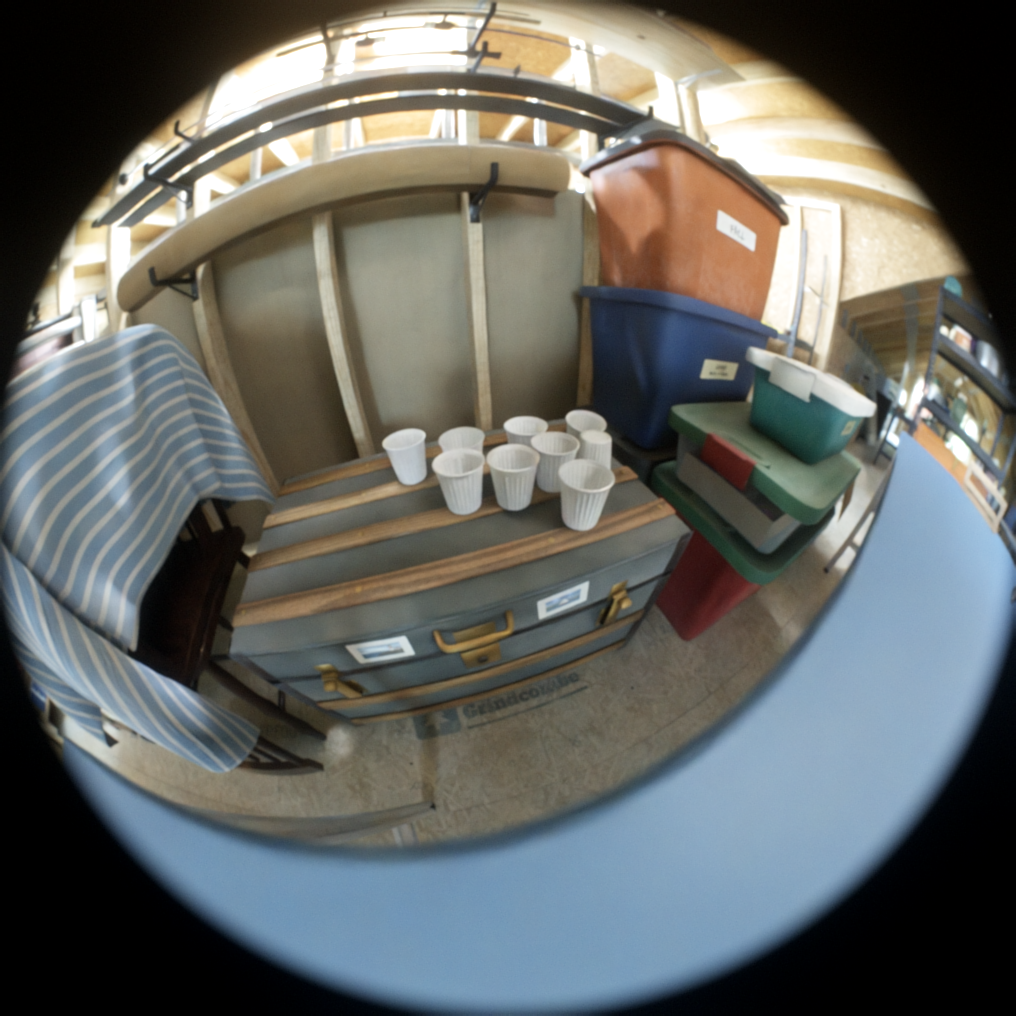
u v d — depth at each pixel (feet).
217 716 0.676
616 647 2.221
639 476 2.595
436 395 3.245
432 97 0.647
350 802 1.318
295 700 1.943
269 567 1.276
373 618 1.110
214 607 1.144
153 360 0.658
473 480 1.420
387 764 1.648
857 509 3.670
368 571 1.303
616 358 2.414
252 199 0.701
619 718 1.949
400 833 0.871
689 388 2.180
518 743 1.854
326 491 1.823
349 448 3.277
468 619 1.206
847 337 4.410
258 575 1.242
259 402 2.413
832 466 1.415
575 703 2.097
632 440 2.686
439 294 2.458
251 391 2.288
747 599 2.664
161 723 0.344
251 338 1.935
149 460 0.727
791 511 1.127
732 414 1.993
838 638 0.170
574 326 3.146
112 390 0.392
